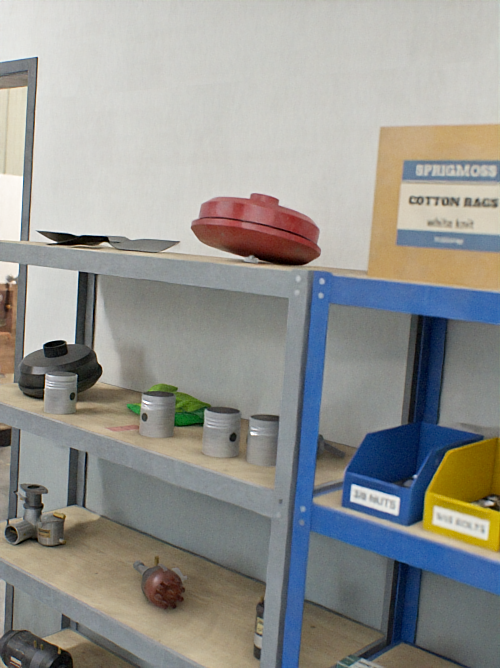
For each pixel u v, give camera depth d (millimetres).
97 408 2256
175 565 2316
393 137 1482
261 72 2211
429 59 1890
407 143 1465
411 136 1460
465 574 1363
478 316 1335
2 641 2483
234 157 2283
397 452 1688
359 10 2006
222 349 2335
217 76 2314
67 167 2762
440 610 1918
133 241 2263
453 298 1362
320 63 2086
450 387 1884
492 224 1374
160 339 2497
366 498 1522
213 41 2319
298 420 1586
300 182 2139
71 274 2766
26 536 2391
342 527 1520
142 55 2509
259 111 2220
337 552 2102
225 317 2324
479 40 1810
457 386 1873
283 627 1636
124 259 1885
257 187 2233
